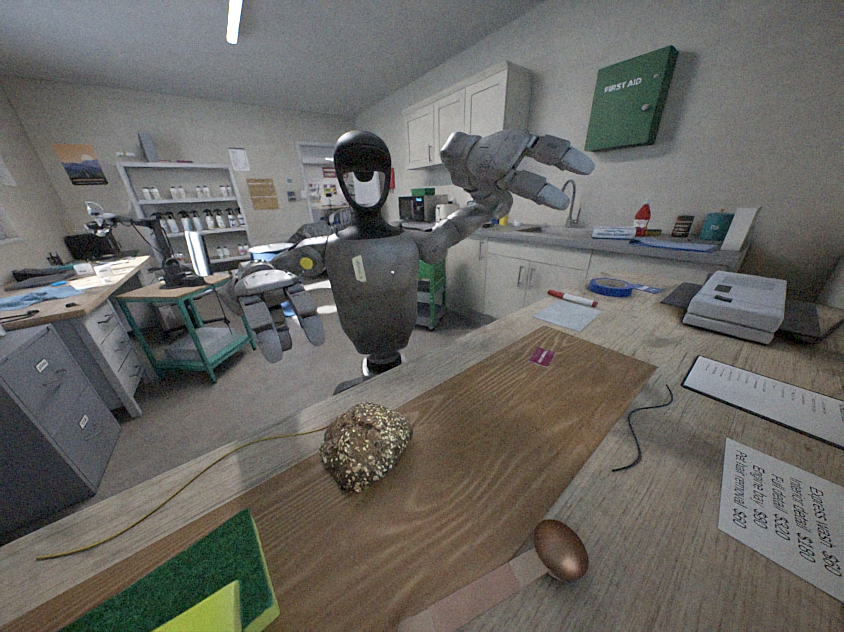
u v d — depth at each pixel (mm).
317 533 250
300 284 380
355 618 197
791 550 220
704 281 1178
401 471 304
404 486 288
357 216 554
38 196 2522
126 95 2935
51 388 1110
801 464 289
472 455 319
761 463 292
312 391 1752
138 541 248
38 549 243
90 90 2777
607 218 1925
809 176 1216
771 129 1266
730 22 1274
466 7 1907
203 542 223
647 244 1351
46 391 1080
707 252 1175
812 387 397
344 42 2279
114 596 191
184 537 250
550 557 226
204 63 2494
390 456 299
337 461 301
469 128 2296
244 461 324
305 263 547
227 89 3098
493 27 2155
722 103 1365
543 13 1895
